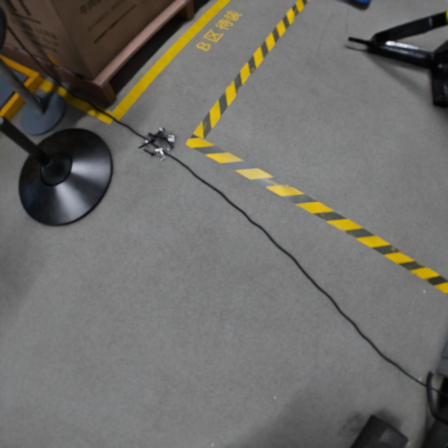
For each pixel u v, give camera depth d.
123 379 0.788
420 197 0.956
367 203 0.947
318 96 1.067
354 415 0.756
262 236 0.914
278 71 1.098
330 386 0.784
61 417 0.744
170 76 1.087
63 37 0.751
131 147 0.997
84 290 0.860
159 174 0.969
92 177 0.930
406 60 1.118
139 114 1.036
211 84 1.075
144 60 1.113
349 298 0.860
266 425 0.753
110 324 0.834
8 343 0.803
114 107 1.046
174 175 0.968
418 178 0.977
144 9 0.939
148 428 0.746
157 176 0.967
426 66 1.117
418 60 1.091
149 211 0.933
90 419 0.747
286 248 0.903
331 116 1.041
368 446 0.673
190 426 0.751
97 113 1.039
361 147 1.007
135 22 0.942
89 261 0.886
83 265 0.882
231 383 0.790
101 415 0.753
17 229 0.912
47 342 0.810
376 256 0.896
